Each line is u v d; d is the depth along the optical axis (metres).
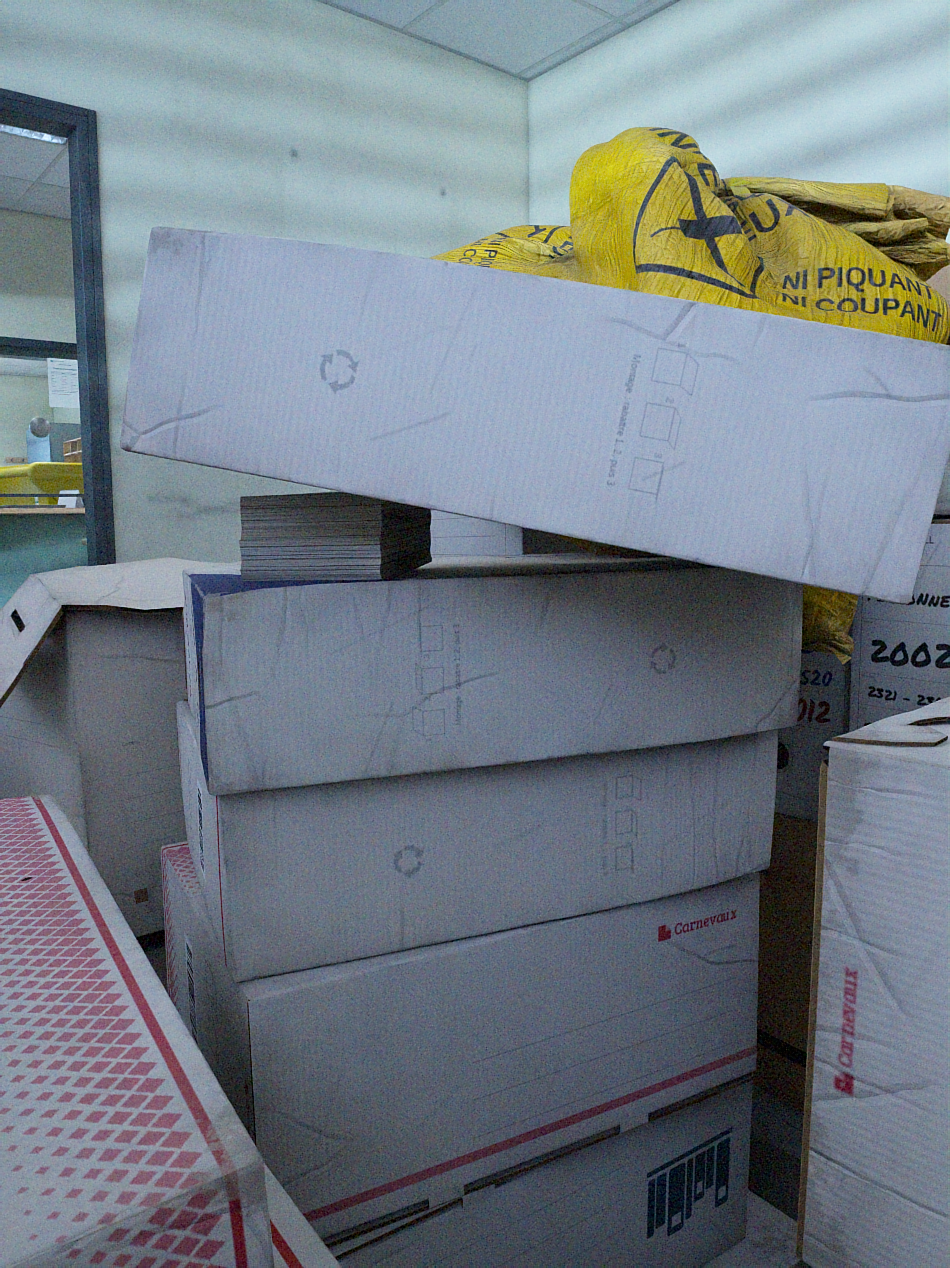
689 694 0.514
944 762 0.286
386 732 0.458
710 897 0.579
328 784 0.463
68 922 0.367
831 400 0.350
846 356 0.347
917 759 0.291
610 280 0.720
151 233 0.384
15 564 5.557
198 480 3.140
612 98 3.568
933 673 0.665
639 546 0.371
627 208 0.675
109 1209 0.225
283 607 0.435
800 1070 0.805
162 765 0.736
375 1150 0.481
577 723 0.493
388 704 0.457
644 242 0.650
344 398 0.382
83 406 2.921
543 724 0.486
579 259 0.760
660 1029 0.569
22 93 2.674
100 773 0.700
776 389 0.353
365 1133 0.477
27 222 5.430
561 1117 0.538
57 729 0.714
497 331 0.367
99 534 2.933
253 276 0.379
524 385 0.369
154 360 0.392
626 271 0.692
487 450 0.375
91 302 2.856
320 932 0.469
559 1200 0.552
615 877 0.536
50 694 0.718
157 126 2.946
